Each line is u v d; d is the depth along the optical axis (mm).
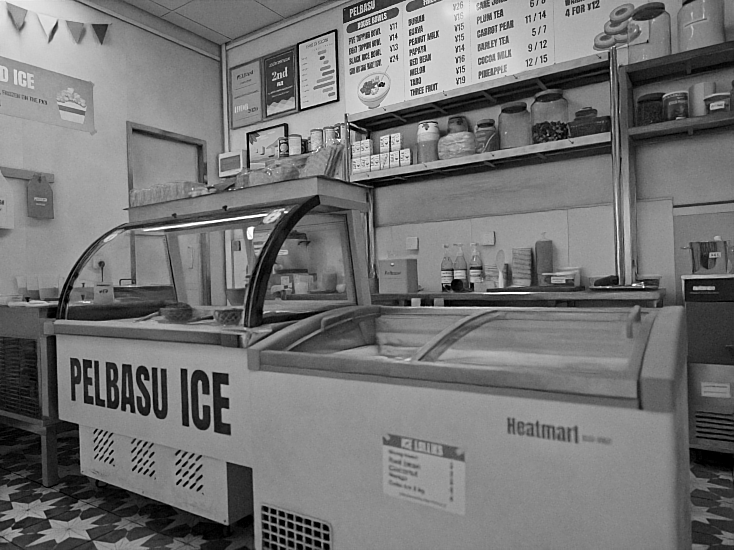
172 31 4245
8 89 3229
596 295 2473
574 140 2712
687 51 2428
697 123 2417
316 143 3730
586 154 2961
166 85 4185
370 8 3767
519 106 3062
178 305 2222
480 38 3308
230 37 4523
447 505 1148
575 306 3020
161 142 4214
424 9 3525
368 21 3779
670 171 2748
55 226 3445
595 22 2930
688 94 2696
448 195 3462
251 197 2036
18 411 2336
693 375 2210
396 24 3649
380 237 3759
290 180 1899
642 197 2823
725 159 2613
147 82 4042
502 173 3254
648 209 2802
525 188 3176
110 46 3796
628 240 2580
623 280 2612
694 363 2207
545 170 3107
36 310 2206
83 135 3615
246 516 1863
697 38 2441
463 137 3107
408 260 3110
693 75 2655
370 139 3755
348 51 3884
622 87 2582
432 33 3495
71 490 2150
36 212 3293
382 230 3748
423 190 3565
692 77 2685
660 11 2626
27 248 3300
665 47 2749
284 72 4243
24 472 2377
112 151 3790
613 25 2879
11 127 3240
